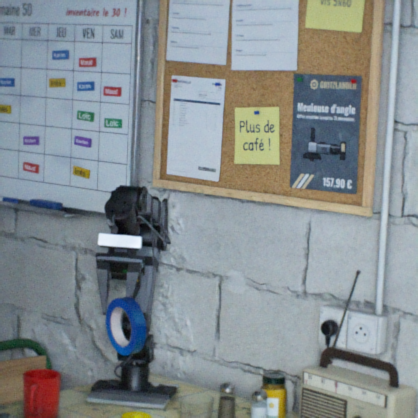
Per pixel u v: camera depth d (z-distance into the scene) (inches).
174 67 117.34
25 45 130.95
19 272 134.43
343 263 106.54
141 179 121.66
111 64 122.77
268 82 110.12
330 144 106.04
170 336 120.33
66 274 129.54
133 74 120.89
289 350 110.91
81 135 126.16
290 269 110.31
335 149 105.73
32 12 129.93
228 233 114.78
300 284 109.68
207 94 114.74
